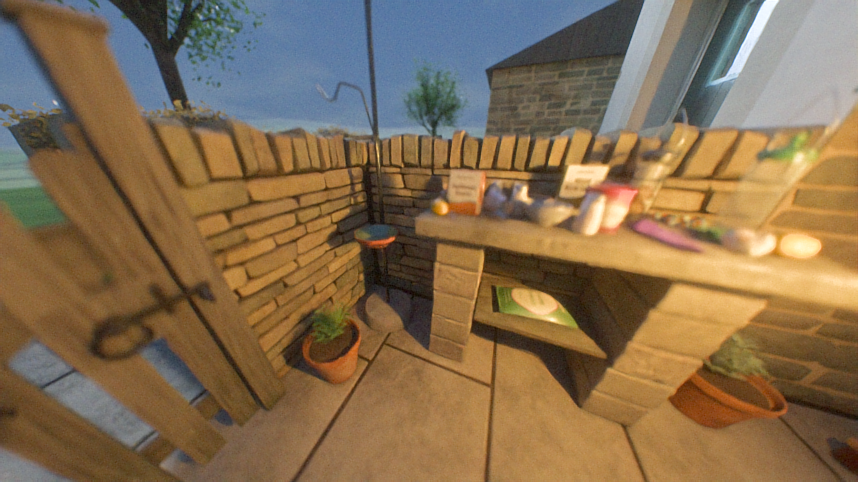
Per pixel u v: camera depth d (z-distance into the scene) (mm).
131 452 464
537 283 1109
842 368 721
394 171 1149
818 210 607
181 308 509
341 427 764
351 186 1140
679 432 738
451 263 778
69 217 345
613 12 2765
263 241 733
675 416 785
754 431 731
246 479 635
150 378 476
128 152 391
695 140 670
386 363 1001
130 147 392
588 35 2951
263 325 803
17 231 305
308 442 723
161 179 439
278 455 689
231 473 647
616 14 2762
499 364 995
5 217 294
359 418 791
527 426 765
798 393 807
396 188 1221
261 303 767
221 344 622
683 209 739
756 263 404
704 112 1231
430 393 875
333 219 1060
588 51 3019
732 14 1141
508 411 812
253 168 668
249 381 711
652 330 586
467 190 678
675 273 457
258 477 640
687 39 1330
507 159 912
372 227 992
